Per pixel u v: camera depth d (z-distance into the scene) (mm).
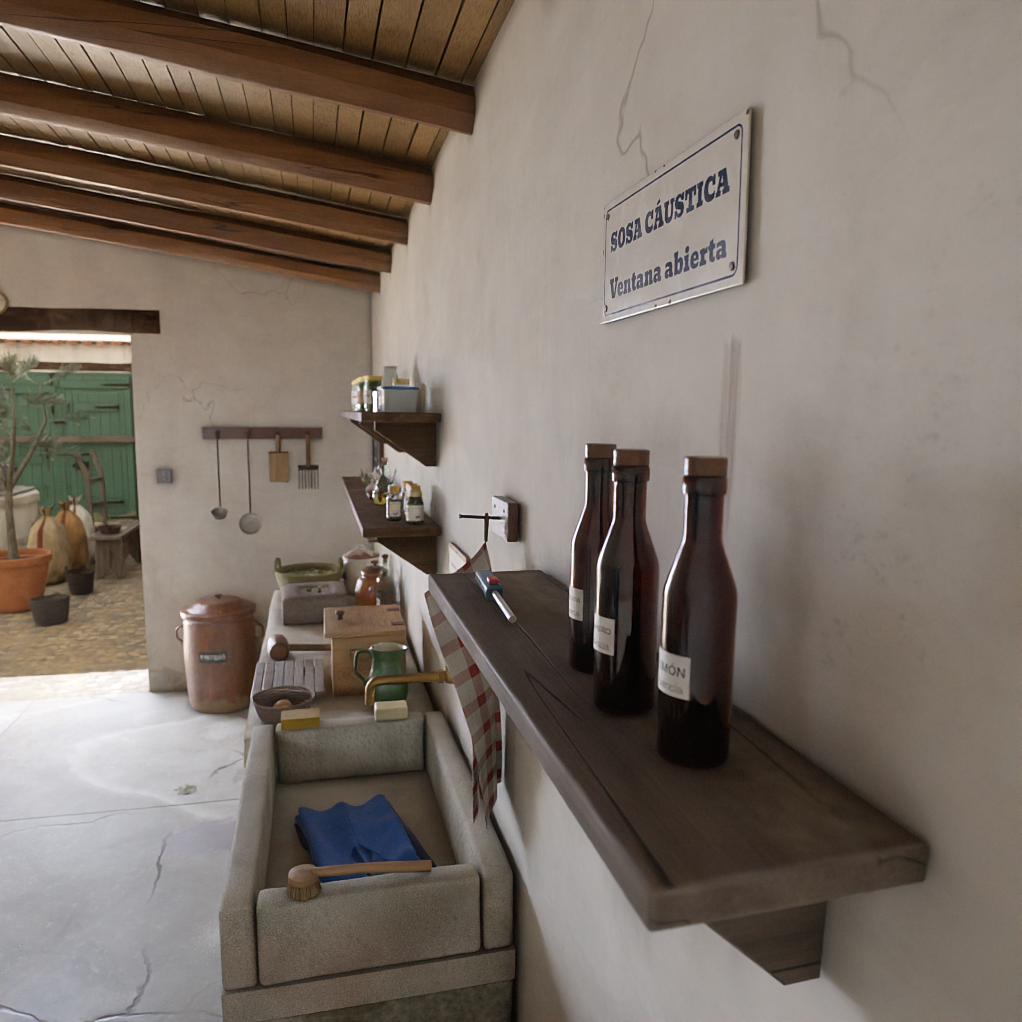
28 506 7598
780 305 581
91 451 8775
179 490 4417
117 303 4204
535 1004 1309
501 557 1478
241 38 1493
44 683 4629
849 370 507
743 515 640
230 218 3182
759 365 611
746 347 629
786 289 573
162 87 1891
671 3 736
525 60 1242
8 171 2929
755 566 624
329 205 2710
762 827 455
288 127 2061
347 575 3673
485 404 1591
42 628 5784
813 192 537
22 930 2417
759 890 410
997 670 399
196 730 3996
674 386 756
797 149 553
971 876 416
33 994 2147
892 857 431
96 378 10791
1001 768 397
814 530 548
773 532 598
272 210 2655
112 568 7483
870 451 490
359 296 4525
